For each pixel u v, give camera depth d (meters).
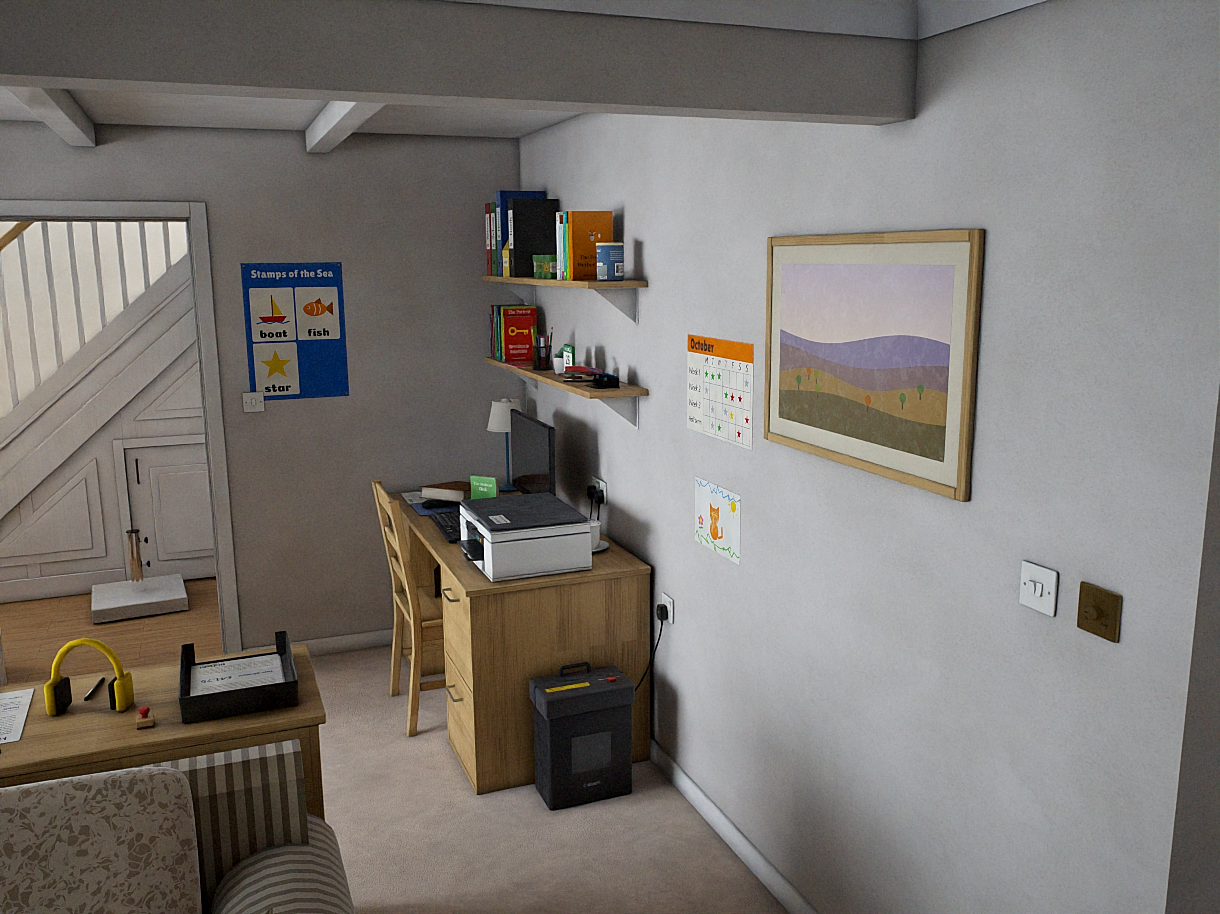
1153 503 1.657
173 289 5.564
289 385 4.510
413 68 1.743
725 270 2.950
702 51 1.930
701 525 3.225
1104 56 1.679
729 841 3.185
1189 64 1.538
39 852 1.830
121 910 1.863
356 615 4.802
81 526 5.588
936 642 2.196
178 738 2.206
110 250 6.216
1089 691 1.812
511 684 3.480
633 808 3.411
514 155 4.706
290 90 1.699
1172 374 1.606
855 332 2.361
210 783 2.078
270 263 4.395
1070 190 1.765
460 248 4.687
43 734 2.227
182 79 1.617
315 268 4.467
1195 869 1.709
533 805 3.435
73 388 5.466
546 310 4.523
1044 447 1.866
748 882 3.004
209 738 2.229
